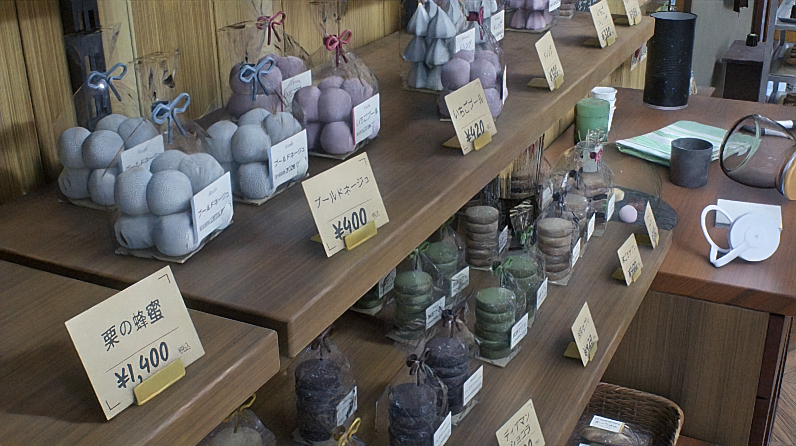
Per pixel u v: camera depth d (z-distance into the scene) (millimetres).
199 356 438
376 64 967
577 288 1122
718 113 2012
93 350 392
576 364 965
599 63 960
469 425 871
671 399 1379
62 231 581
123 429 388
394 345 1007
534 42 1051
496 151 714
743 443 1352
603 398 1399
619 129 1918
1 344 454
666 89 2026
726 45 4279
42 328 468
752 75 3987
